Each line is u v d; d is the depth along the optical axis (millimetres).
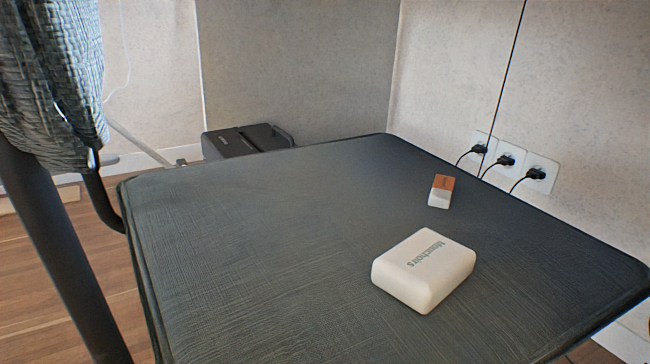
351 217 395
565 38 790
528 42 859
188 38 1404
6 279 947
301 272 322
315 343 260
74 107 87
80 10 90
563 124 828
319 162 516
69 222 163
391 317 284
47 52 81
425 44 1122
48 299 895
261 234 368
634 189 736
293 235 366
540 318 297
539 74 852
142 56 1355
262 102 1054
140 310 879
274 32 991
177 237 371
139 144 1219
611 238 788
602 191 786
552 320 298
